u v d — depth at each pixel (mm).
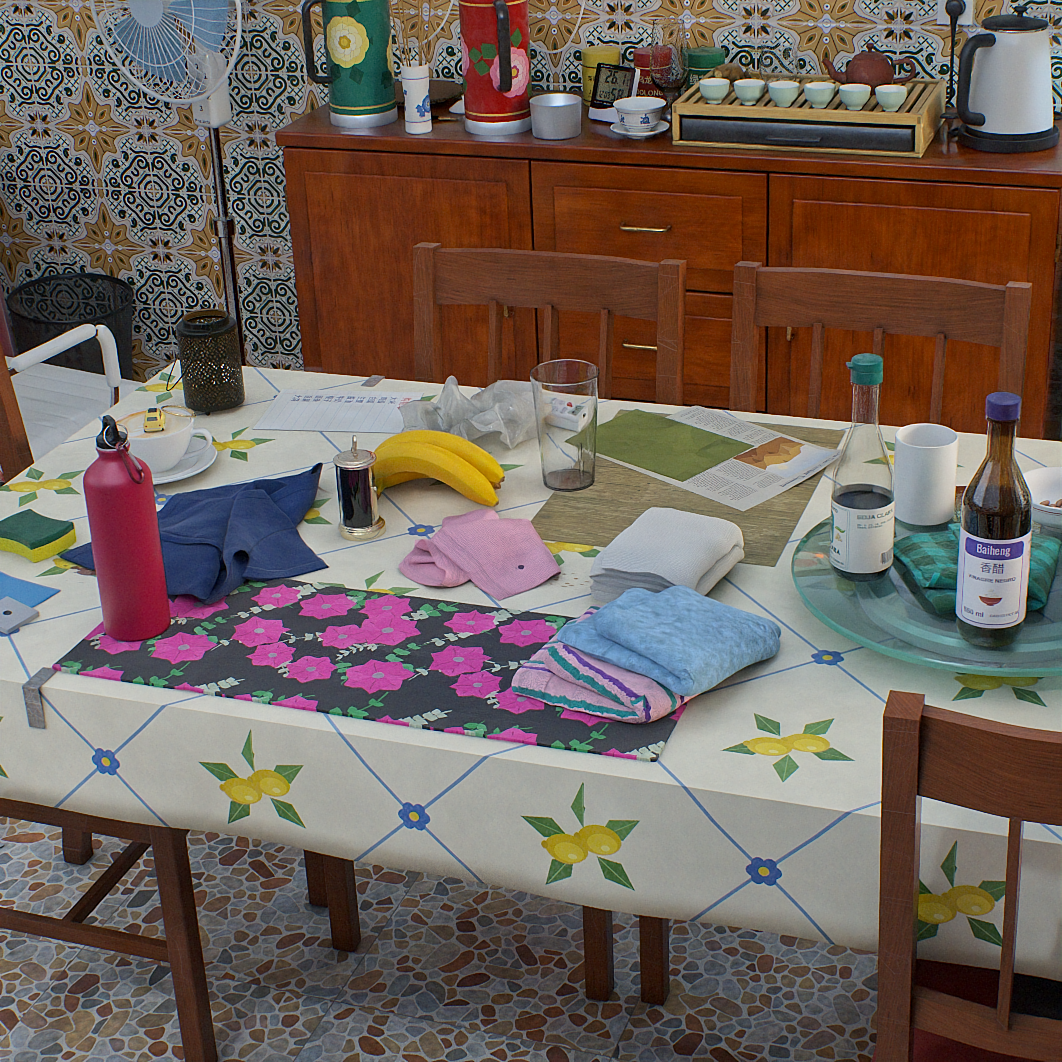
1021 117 3509
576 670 2011
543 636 2156
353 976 2833
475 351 3940
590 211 3731
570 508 2457
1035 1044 1788
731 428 2664
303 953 2886
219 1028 2741
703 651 2004
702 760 1924
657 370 2793
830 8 3852
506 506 2472
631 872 1935
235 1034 2728
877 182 3527
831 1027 2690
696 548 2194
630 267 2777
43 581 2336
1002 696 2009
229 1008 2779
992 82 3506
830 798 1856
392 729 2001
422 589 2278
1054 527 2237
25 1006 2799
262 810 2074
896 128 3520
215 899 3014
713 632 2036
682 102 3657
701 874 1912
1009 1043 1797
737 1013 2725
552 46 4075
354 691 2065
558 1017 2734
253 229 4497
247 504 2417
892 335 3634
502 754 1950
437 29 3993
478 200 3799
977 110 3545
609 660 2014
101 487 2104
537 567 2291
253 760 2048
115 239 4633
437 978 2821
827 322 2733
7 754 2159
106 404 3750
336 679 2090
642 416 2715
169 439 2550
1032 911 1806
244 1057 2684
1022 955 1831
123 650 2167
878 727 1966
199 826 2110
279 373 2927
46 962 2889
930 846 1817
